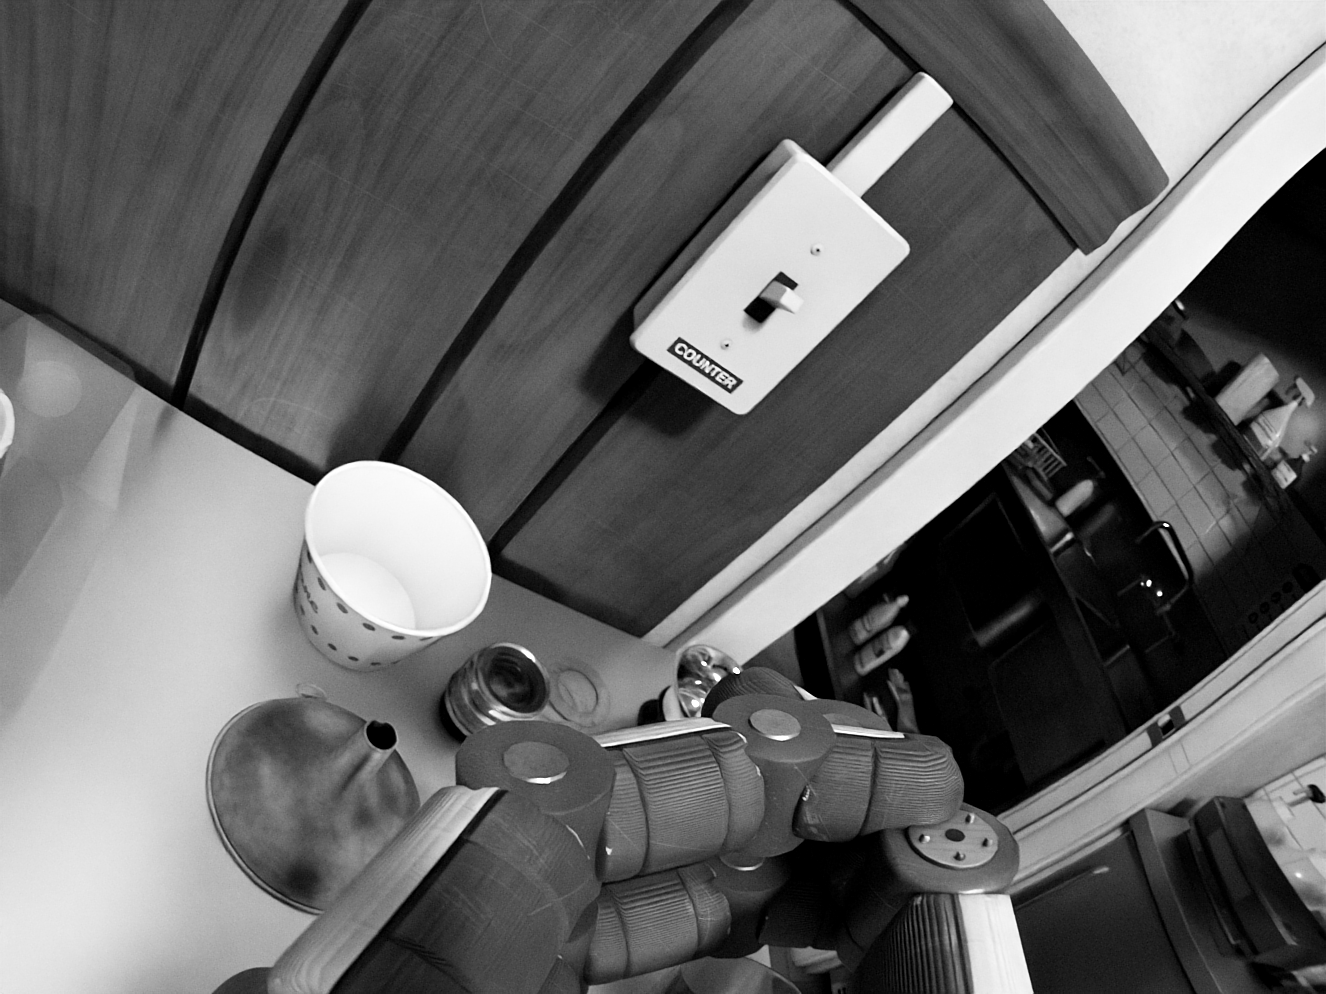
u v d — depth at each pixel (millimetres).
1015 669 1575
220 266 338
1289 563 1448
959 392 450
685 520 473
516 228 343
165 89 262
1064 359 415
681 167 329
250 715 285
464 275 356
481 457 431
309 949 58
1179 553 1626
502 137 312
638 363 398
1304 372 1586
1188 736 1028
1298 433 1553
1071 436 2278
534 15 275
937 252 362
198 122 279
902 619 2506
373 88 288
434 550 408
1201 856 990
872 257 317
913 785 112
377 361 383
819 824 113
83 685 241
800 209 301
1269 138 311
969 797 2020
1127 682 1657
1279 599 1433
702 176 333
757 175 315
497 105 302
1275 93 302
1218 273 1981
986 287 376
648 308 345
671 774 105
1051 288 403
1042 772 1383
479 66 288
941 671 2358
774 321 335
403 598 414
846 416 428
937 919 90
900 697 2118
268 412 397
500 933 70
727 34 289
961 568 1855
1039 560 1604
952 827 110
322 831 255
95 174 281
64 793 208
